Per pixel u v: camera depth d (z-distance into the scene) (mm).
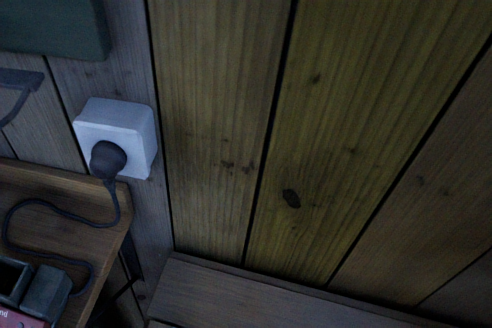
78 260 581
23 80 357
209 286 615
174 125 431
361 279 547
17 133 560
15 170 621
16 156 621
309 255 546
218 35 323
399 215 417
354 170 390
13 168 618
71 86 440
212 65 349
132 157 442
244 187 475
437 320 564
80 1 323
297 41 303
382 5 261
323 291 583
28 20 360
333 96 331
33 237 619
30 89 353
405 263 481
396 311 552
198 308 605
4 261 545
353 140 360
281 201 472
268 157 419
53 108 483
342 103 333
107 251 583
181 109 407
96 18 335
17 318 529
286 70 327
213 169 469
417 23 262
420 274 488
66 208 628
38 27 362
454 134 318
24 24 366
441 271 468
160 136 457
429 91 297
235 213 528
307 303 575
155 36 346
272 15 293
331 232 486
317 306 570
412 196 389
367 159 372
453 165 342
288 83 336
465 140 318
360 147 364
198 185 506
